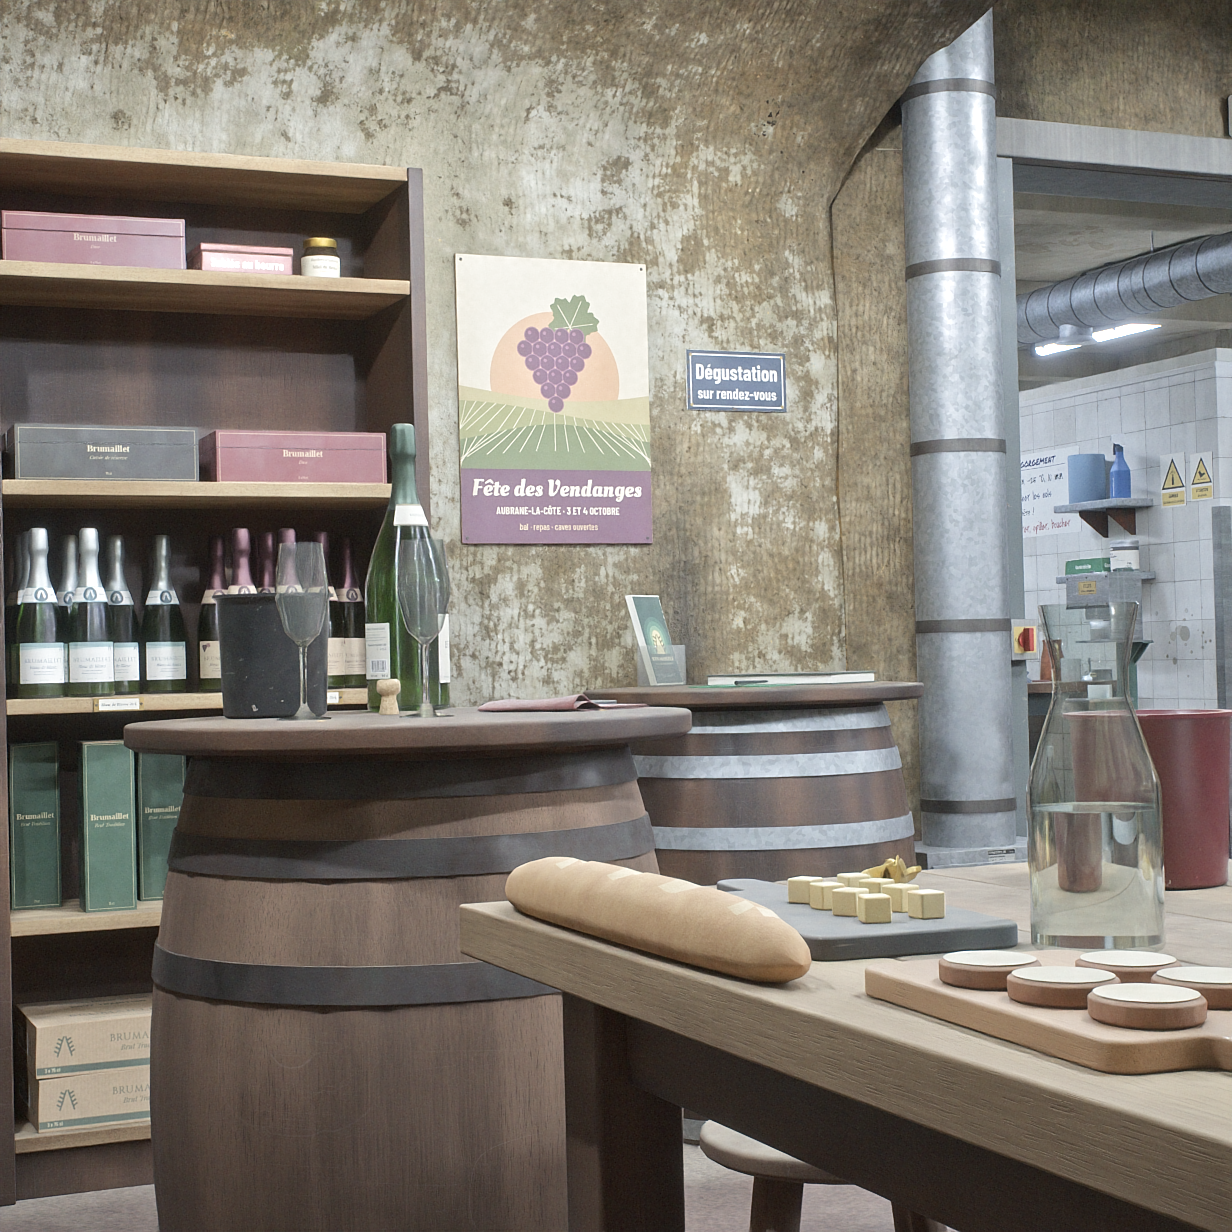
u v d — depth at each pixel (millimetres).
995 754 4768
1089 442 8526
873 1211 3599
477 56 4456
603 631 4651
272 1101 2325
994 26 5121
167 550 4184
